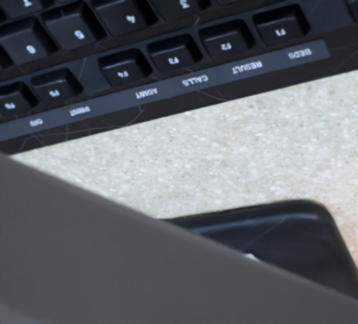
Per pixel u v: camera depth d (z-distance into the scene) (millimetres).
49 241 55
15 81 335
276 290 64
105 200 66
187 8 295
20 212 57
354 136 381
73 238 57
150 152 400
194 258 63
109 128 350
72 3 303
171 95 332
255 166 402
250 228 420
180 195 424
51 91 331
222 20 303
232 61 317
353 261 446
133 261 58
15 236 54
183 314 54
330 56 311
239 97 330
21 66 329
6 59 325
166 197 426
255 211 419
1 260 50
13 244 53
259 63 316
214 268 63
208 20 304
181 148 396
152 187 420
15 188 61
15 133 357
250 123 379
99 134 392
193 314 54
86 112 344
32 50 316
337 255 434
